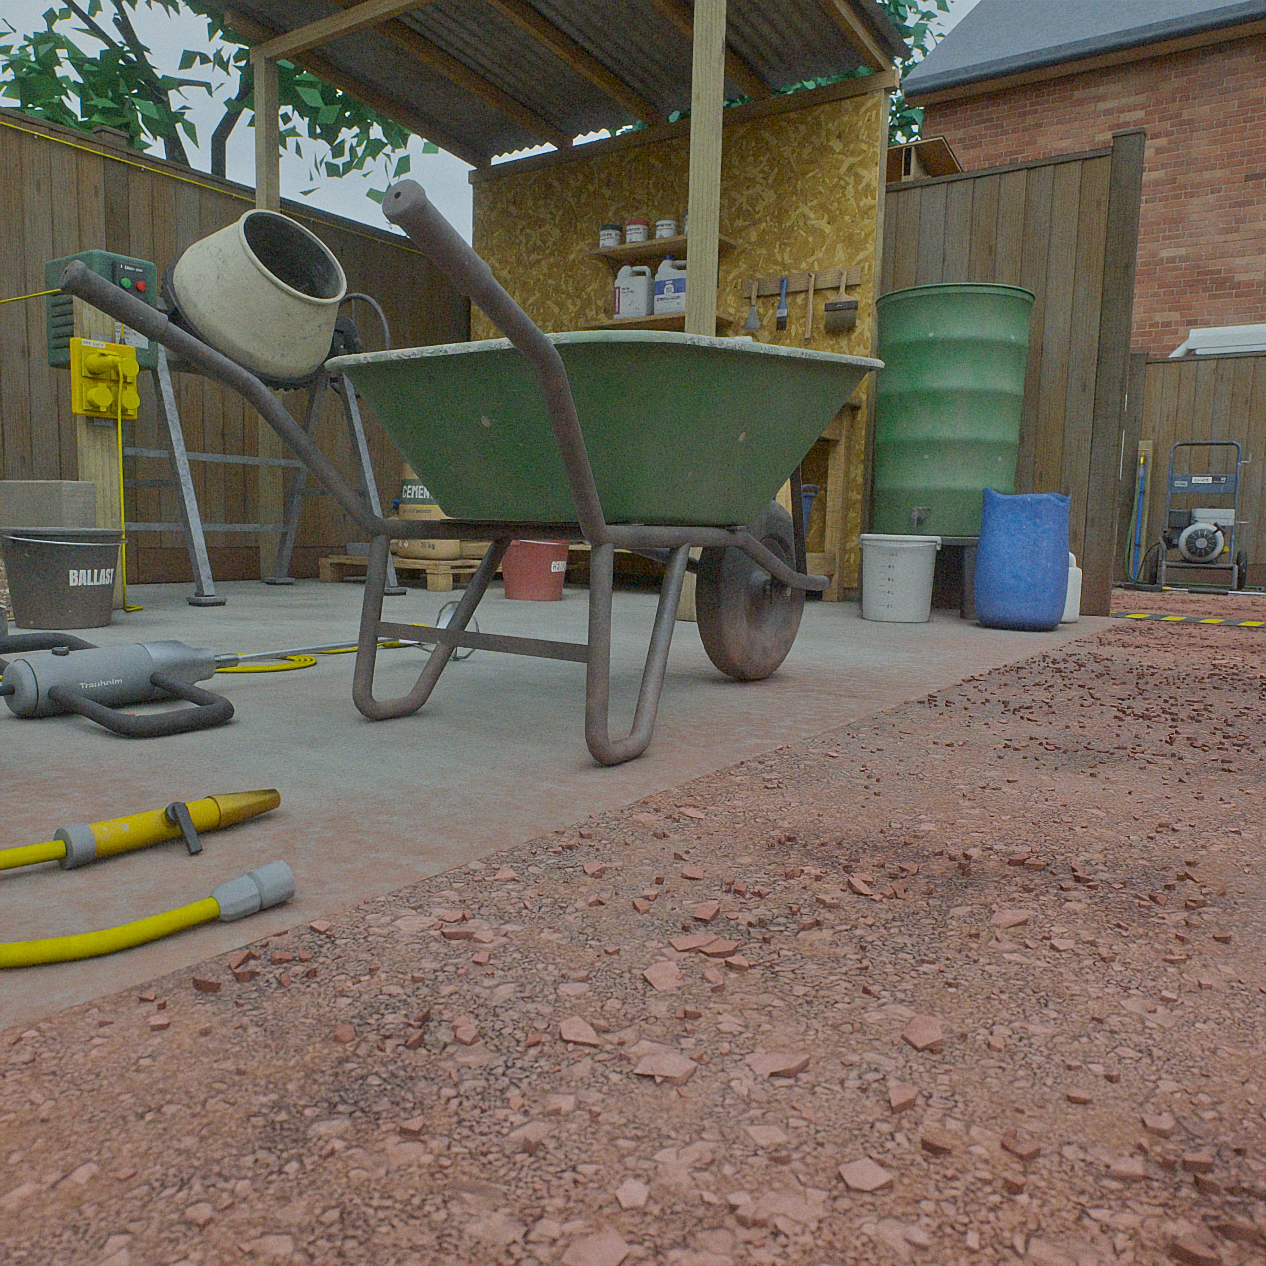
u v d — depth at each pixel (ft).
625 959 2.521
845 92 14.286
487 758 4.529
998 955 2.602
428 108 16.788
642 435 4.427
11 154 12.575
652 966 2.434
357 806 3.732
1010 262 13.579
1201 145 32.143
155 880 2.935
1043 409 13.482
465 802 3.822
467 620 5.597
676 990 2.358
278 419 4.735
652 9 13.500
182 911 2.560
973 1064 2.068
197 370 13.029
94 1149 1.711
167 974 2.369
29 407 12.977
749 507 5.544
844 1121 1.854
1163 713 6.198
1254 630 11.753
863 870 3.215
